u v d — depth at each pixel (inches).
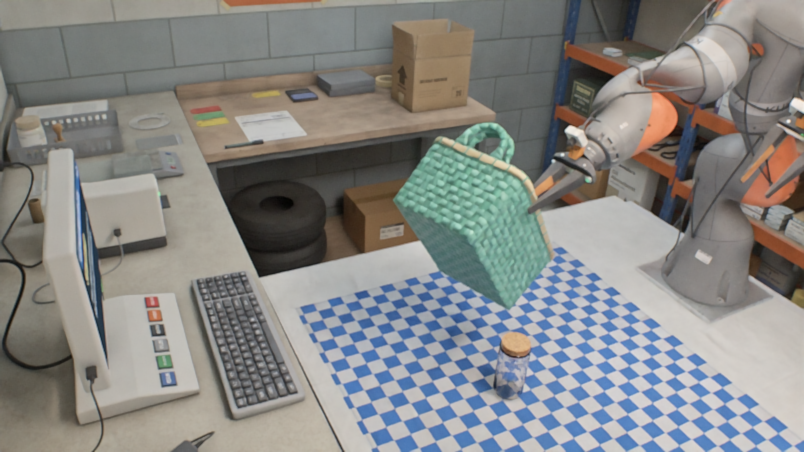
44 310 51.81
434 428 49.67
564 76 132.55
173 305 52.33
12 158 74.18
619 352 58.43
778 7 47.96
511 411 51.56
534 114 138.91
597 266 71.15
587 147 48.60
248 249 104.30
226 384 44.57
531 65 131.93
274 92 107.09
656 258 73.15
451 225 46.86
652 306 64.94
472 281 53.82
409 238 117.10
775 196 58.12
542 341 59.42
